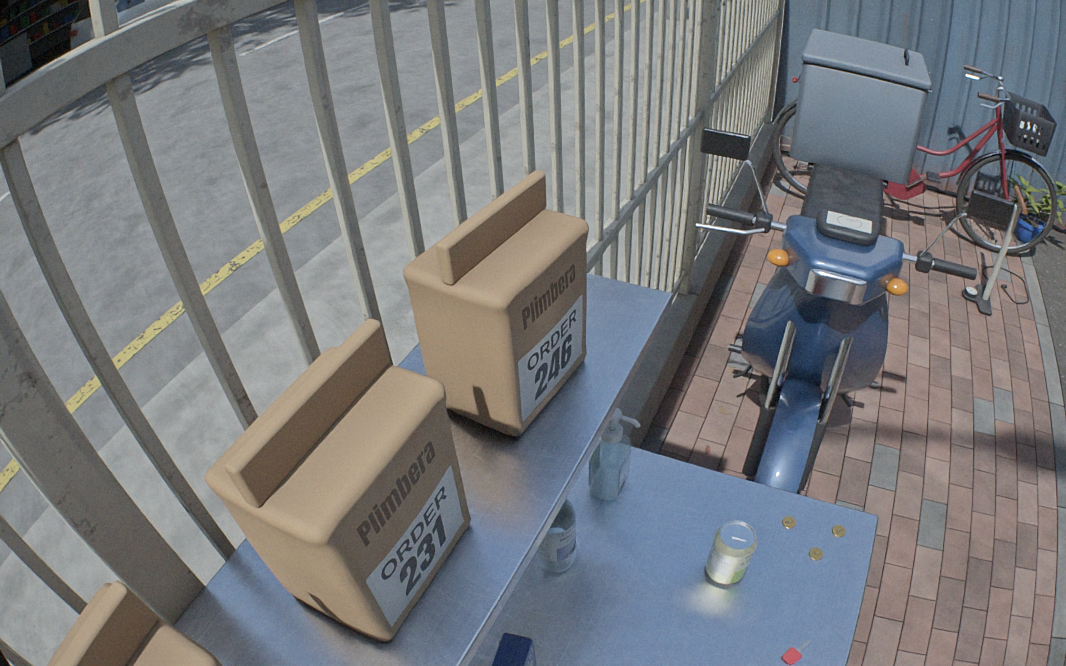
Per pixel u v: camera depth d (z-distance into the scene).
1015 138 2.676
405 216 0.795
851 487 2.132
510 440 0.710
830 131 2.224
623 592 0.993
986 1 2.843
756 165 3.506
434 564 0.570
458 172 0.858
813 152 2.307
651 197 1.843
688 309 2.542
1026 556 1.795
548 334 0.679
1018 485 2.040
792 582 0.983
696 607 0.963
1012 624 1.603
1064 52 2.728
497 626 0.953
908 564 1.865
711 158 2.522
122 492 0.455
